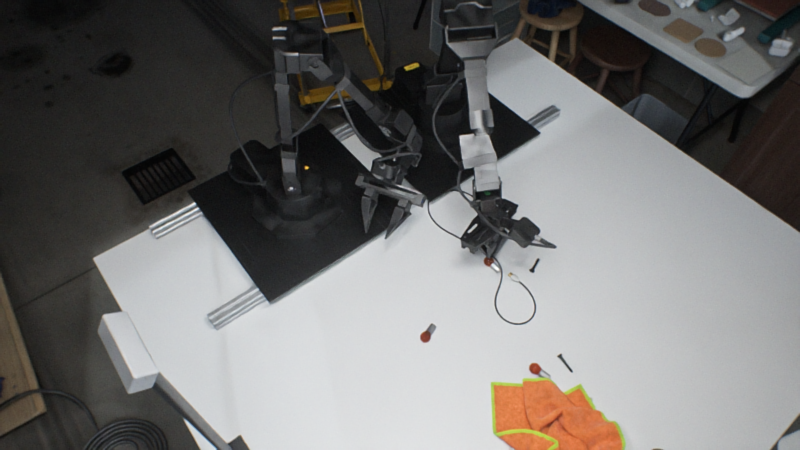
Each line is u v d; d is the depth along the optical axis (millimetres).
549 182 1394
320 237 1236
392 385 1081
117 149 2546
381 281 1216
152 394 1896
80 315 2061
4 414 1759
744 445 1031
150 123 2649
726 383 1100
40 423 1831
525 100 1569
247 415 1041
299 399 1061
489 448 1017
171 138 2595
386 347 1127
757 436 1041
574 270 1244
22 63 2878
